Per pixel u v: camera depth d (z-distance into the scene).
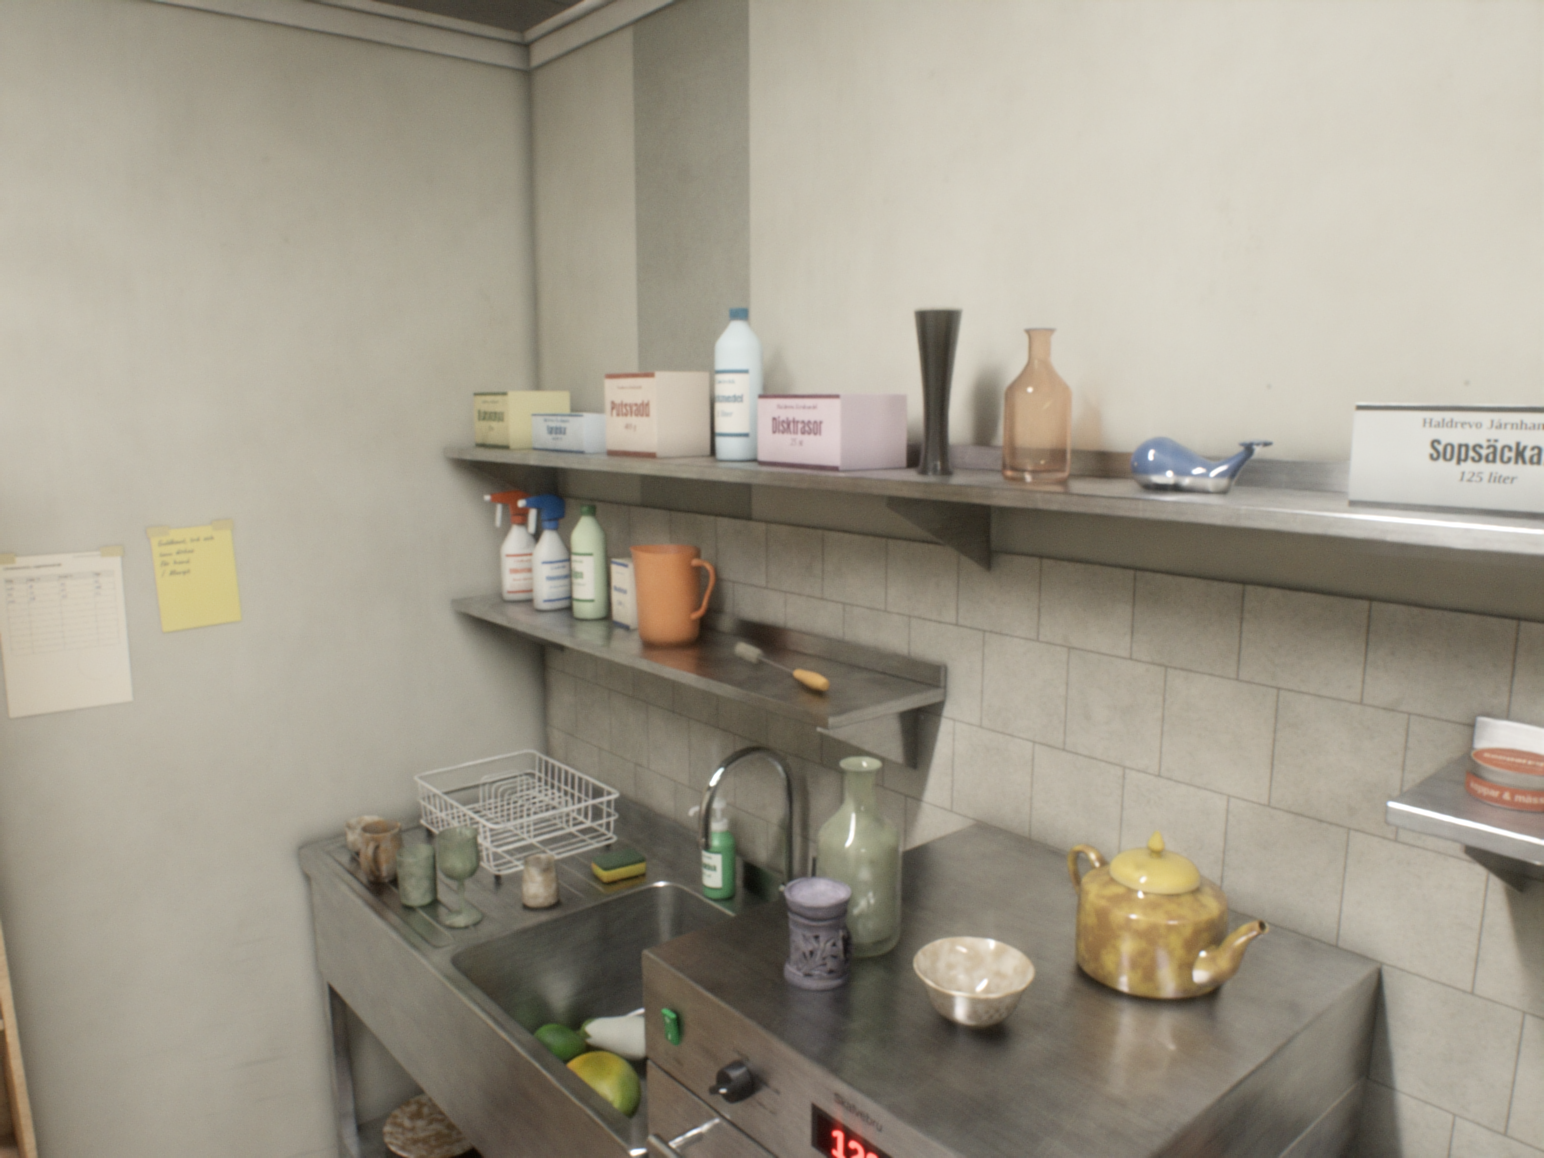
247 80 2.120
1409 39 1.139
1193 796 1.423
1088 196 1.455
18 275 1.918
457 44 2.369
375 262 2.331
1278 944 1.307
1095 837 1.546
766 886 2.108
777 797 2.078
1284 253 1.268
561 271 2.480
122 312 2.034
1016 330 1.567
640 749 2.425
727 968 1.264
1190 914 1.174
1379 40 1.161
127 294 2.035
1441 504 1.007
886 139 1.710
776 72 1.881
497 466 2.465
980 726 1.684
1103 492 1.226
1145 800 1.478
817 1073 1.079
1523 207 1.079
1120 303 1.437
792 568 1.975
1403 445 1.024
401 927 1.996
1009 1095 1.026
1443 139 1.126
